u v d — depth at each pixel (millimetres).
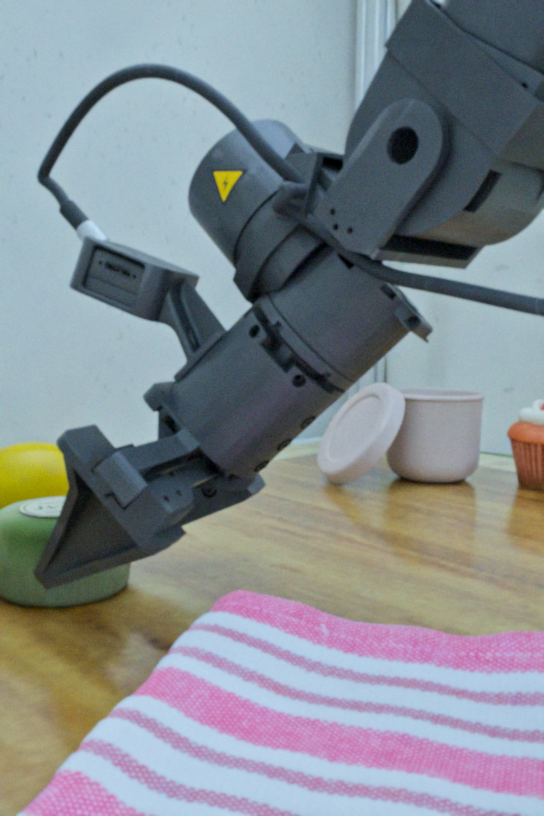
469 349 803
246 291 339
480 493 610
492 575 416
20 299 629
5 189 614
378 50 822
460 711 248
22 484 476
